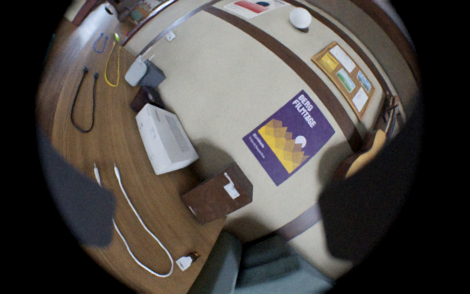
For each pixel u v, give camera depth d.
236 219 0.474
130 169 0.252
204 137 0.595
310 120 0.506
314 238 0.339
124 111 0.357
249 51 0.651
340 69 0.504
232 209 0.312
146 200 0.230
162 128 0.407
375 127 0.383
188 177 0.495
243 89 0.606
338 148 0.443
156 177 0.330
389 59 0.270
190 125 0.624
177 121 0.570
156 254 0.113
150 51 0.890
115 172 0.195
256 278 0.155
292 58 0.588
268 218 0.445
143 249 0.102
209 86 0.650
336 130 0.464
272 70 0.598
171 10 1.079
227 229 0.466
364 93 0.435
